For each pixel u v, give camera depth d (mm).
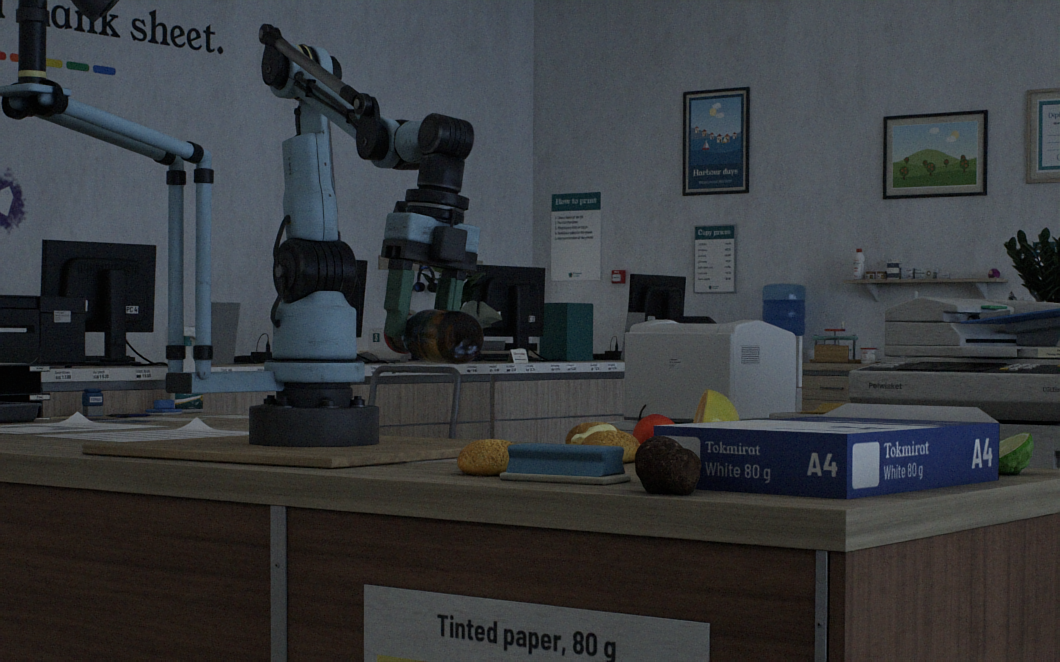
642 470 1748
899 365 4541
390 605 1911
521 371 7363
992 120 11028
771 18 11885
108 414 5689
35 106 1922
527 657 1809
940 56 11212
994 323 4654
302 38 11193
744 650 1670
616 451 1876
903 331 4611
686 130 12265
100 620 2182
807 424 1881
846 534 1602
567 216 12842
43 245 5981
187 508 2090
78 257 6057
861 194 11541
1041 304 4760
